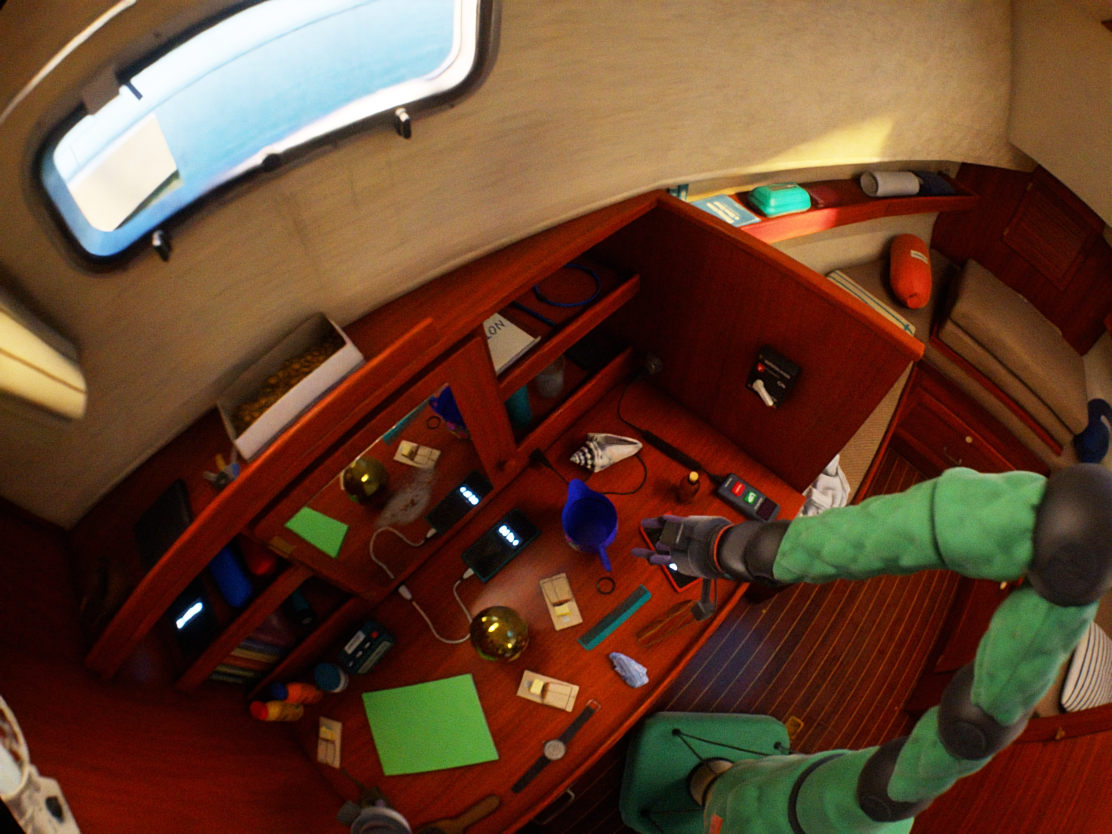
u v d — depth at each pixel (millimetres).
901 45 526
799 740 1216
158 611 320
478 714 671
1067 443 1182
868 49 529
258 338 449
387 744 619
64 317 208
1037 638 170
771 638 1448
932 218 1735
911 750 273
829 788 379
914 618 1427
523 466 945
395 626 762
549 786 605
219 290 360
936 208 1320
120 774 155
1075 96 456
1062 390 1061
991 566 218
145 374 343
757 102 599
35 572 213
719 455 974
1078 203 1035
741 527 534
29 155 84
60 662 178
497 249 614
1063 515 165
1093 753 307
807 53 520
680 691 1358
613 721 679
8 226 97
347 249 449
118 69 116
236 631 479
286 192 338
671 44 448
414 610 783
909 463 1824
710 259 714
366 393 475
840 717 1246
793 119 659
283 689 555
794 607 1507
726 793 551
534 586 821
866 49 528
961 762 211
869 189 1276
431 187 456
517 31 341
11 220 98
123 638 275
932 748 246
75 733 129
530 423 959
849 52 531
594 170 591
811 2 425
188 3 125
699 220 671
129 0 68
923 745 262
